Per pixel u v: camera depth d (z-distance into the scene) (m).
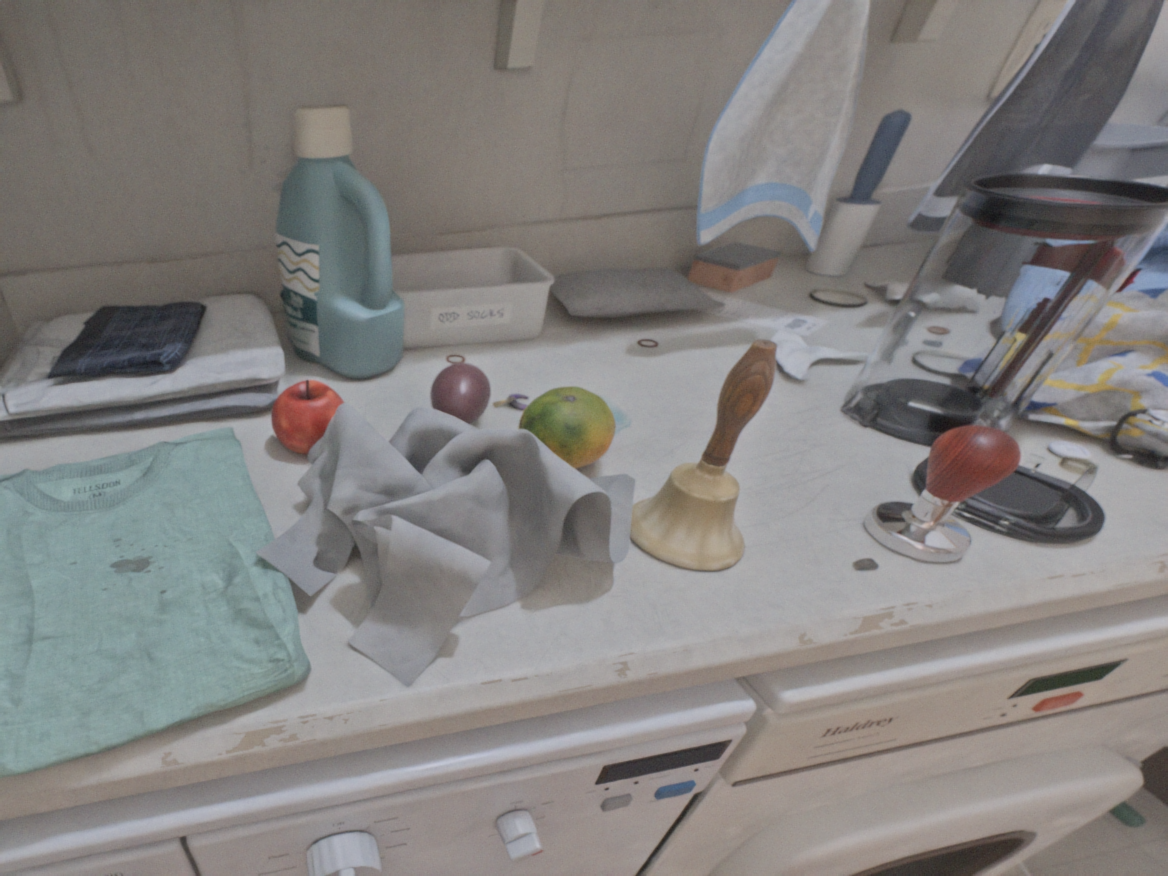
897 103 0.865
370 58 0.721
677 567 0.430
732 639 0.381
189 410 0.613
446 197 0.835
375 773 0.375
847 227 0.841
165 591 0.392
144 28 0.667
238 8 0.671
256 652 0.354
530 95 0.775
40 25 0.650
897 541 0.427
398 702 0.356
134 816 0.361
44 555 0.448
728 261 0.841
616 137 0.826
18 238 0.772
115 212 0.774
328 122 0.579
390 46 0.717
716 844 0.574
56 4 0.642
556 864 0.527
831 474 0.507
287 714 0.351
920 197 0.942
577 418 0.490
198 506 0.489
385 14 0.697
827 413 0.584
